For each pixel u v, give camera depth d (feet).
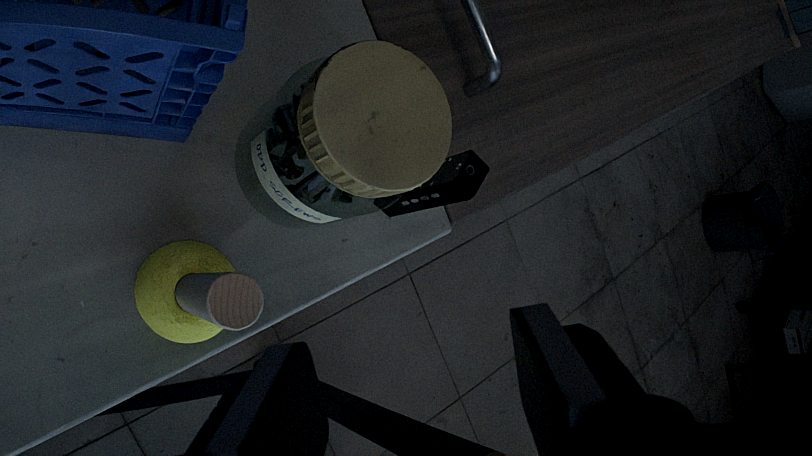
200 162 0.916
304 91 0.696
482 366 5.113
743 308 7.984
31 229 0.750
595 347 0.269
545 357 0.244
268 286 0.963
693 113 7.878
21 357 0.718
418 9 1.227
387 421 2.200
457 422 4.895
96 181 0.816
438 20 1.256
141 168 0.859
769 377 8.777
